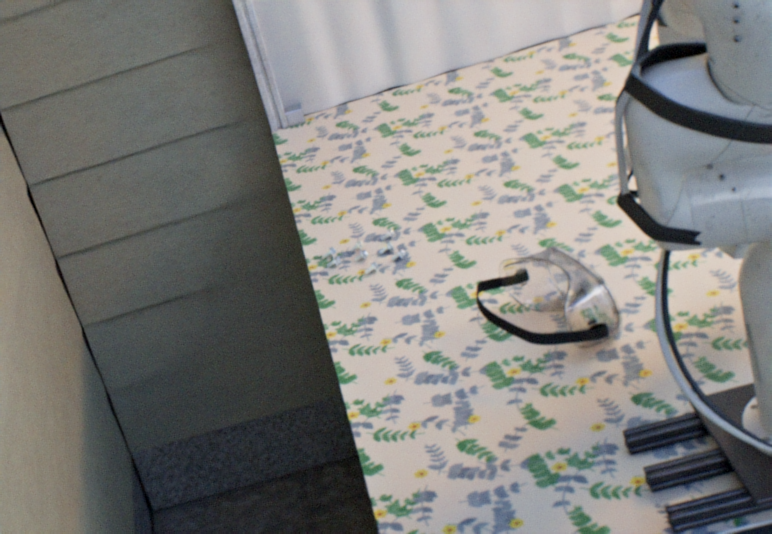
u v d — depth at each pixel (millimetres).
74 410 2479
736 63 1195
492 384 1714
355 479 2862
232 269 2747
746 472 1414
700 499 1411
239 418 2886
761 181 1296
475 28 2510
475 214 2078
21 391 2138
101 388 2816
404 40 2518
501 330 1805
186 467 2941
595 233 1931
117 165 2661
